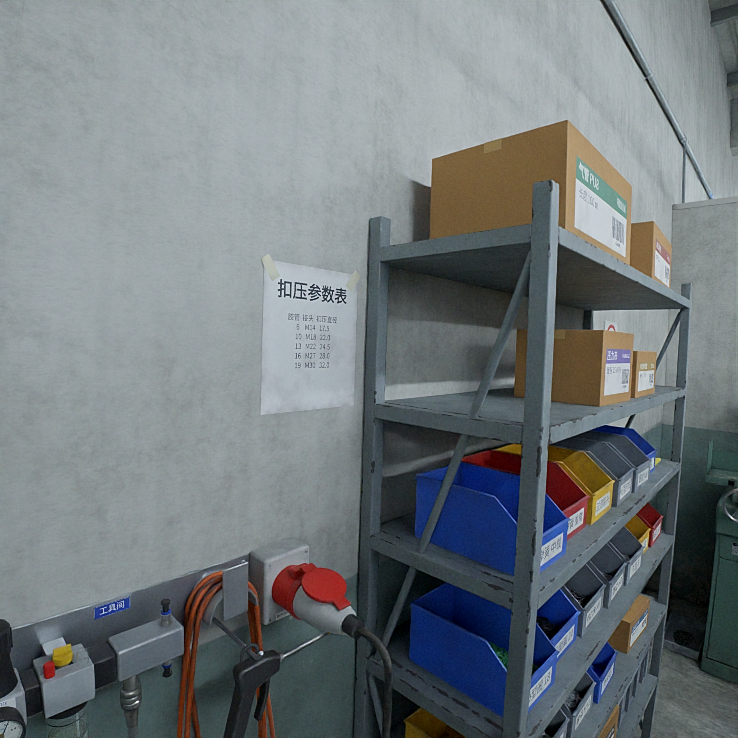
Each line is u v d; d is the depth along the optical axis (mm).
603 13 1847
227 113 670
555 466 1008
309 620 653
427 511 873
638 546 1317
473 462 1069
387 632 880
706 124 3955
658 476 1364
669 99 2799
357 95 857
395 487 999
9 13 471
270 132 726
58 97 513
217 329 680
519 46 1313
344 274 857
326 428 846
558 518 839
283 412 773
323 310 825
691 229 2854
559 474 1002
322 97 797
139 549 612
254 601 673
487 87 1192
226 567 705
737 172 6161
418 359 1034
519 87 1321
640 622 1371
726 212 2718
